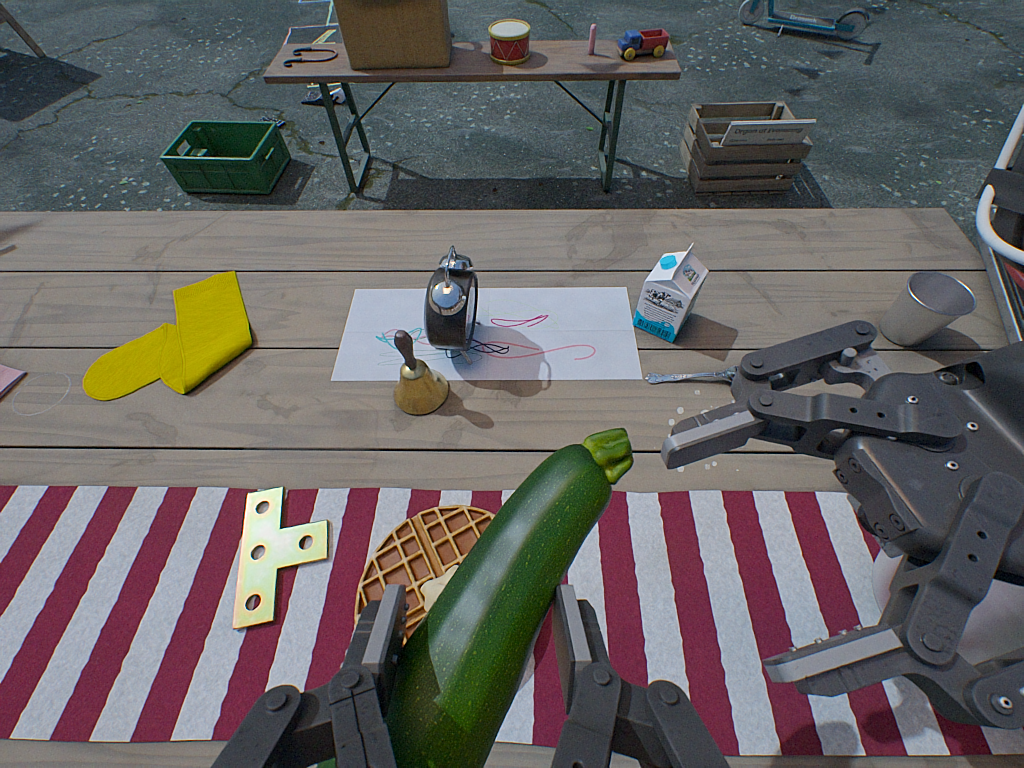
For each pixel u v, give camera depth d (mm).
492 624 164
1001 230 283
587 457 190
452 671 156
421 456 538
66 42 2987
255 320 658
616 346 621
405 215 783
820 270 698
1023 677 135
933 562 155
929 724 391
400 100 2500
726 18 3032
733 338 627
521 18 3085
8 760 390
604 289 679
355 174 2127
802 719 394
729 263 707
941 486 165
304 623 440
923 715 395
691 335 631
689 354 613
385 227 766
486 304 667
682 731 123
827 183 2034
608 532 484
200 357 609
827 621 434
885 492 170
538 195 2019
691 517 491
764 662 161
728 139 1788
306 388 593
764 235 741
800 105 2405
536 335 634
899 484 168
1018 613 298
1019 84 2490
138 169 2177
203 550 479
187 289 691
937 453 171
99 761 389
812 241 731
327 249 739
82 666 424
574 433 551
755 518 489
